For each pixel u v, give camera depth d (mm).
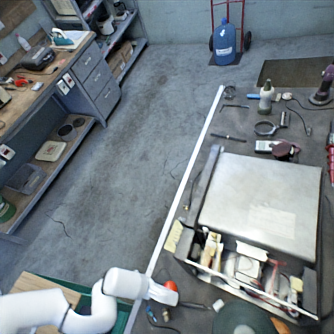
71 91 2756
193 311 940
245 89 1539
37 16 2713
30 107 2107
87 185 2592
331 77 1209
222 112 1478
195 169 1291
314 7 2815
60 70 2322
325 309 865
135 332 953
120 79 3385
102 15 3186
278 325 817
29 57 2376
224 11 3129
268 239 763
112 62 3282
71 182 2673
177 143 2610
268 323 585
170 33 3630
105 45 3157
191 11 3274
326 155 1160
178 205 1195
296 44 3004
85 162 2797
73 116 3074
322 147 1187
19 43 2586
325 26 2919
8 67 2508
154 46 3858
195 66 3304
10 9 2473
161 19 3516
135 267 1975
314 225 758
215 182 917
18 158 2754
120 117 3103
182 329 920
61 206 2519
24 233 2445
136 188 2408
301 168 868
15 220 2349
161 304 978
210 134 1391
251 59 3076
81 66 2528
